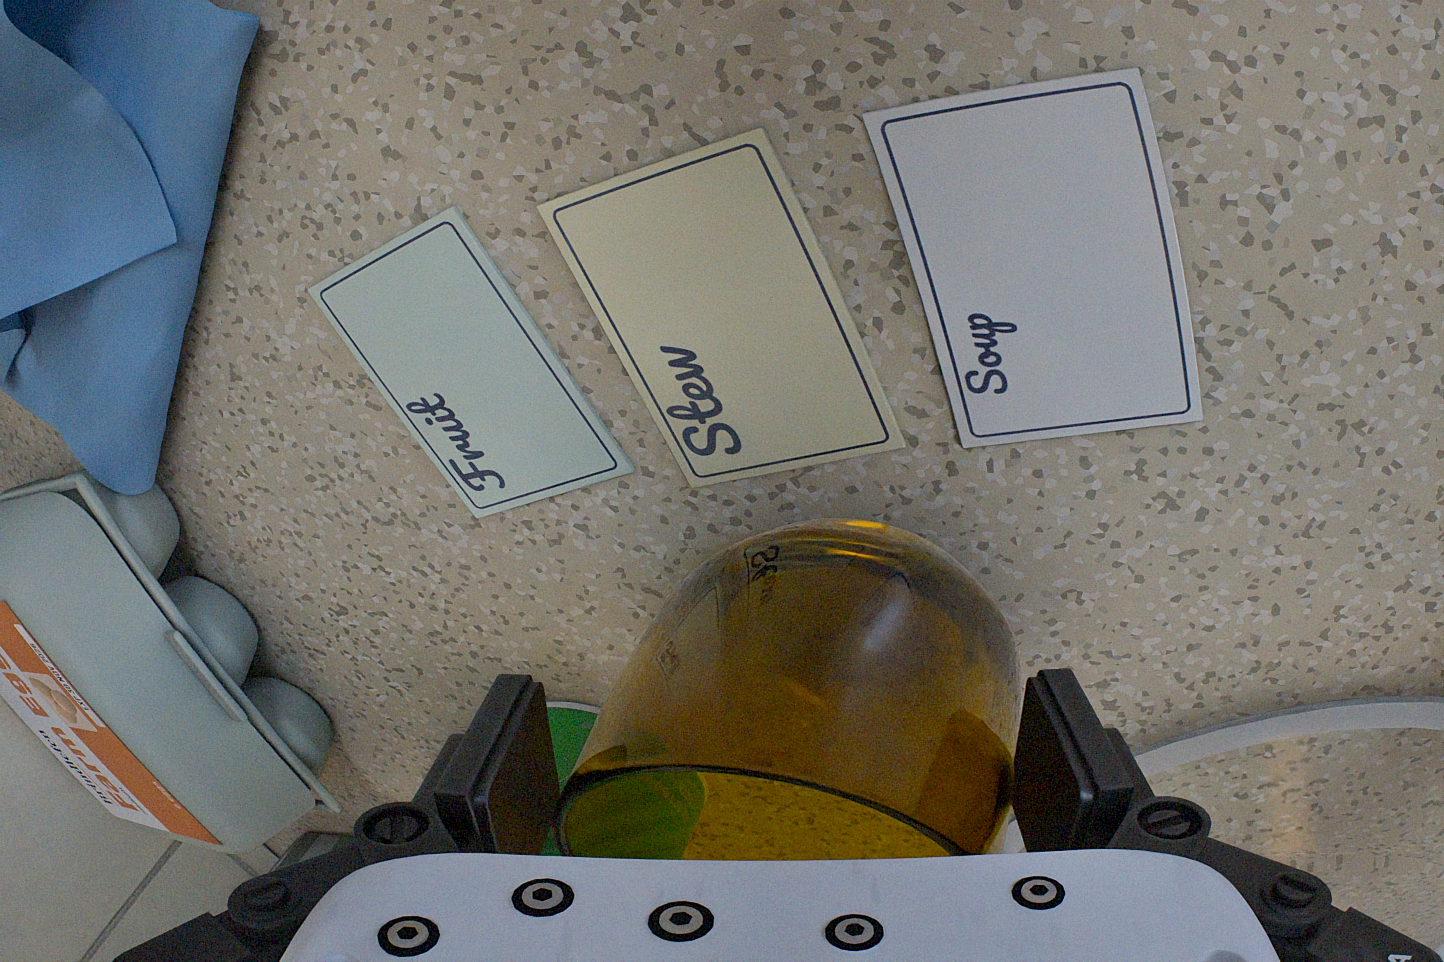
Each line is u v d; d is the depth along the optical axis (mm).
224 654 277
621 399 206
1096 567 196
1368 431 158
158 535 263
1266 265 148
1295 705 202
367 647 290
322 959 79
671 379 197
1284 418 163
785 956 78
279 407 238
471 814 126
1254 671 200
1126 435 176
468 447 224
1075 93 140
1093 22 133
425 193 188
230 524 275
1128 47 133
